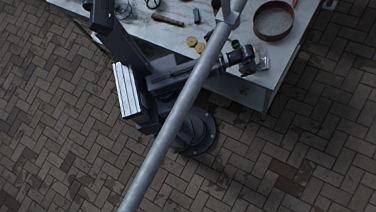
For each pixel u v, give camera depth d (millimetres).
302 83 2459
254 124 2512
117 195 2755
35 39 3429
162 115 1691
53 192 2963
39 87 3276
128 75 1531
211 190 2511
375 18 2392
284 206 2325
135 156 2777
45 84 3259
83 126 3011
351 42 2408
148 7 2030
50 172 3020
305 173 2323
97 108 3002
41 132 3149
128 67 1546
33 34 3453
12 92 3376
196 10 1893
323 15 2517
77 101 3094
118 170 2801
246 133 2517
